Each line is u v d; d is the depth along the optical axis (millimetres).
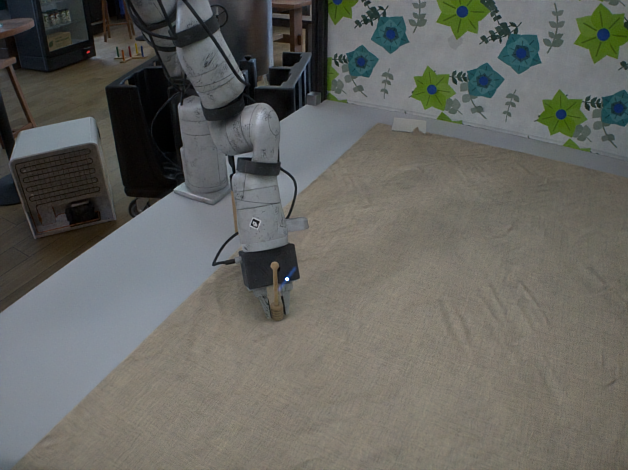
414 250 897
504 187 1105
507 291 795
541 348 684
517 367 656
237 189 701
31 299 776
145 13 632
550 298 777
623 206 1035
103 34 7370
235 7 2962
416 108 1492
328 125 1426
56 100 4459
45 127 2494
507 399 610
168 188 2412
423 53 1391
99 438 558
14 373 638
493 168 1189
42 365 655
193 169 1030
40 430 562
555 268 846
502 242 916
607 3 1077
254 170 685
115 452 543
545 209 1022
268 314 734
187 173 1057
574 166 1208
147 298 786
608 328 711
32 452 532
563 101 1262
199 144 992
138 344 698
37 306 762
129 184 2432
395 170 1175
